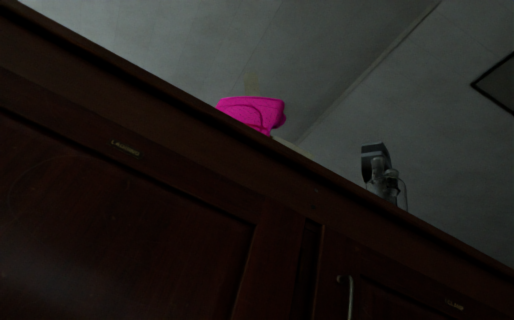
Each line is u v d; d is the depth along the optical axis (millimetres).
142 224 417
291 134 3473
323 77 2842
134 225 412
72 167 413
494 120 2856
